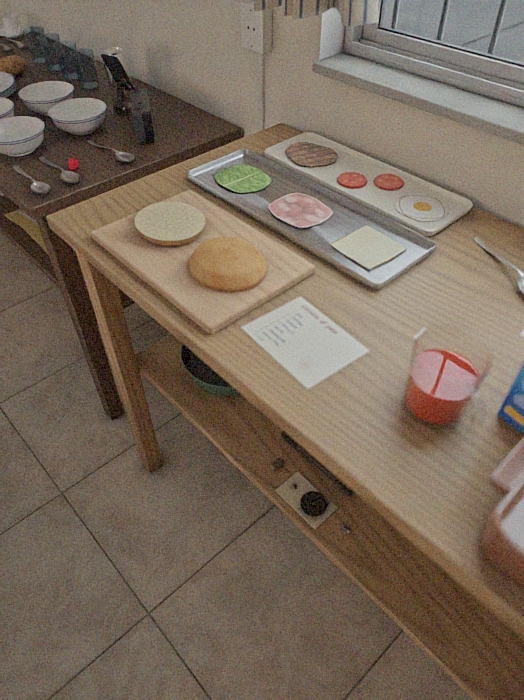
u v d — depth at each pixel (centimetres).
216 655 125.0
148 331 202.4
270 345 75.4
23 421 173.1
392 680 121.1
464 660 84.8
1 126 133.3
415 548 97.6
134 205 102.4
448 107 94.5
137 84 163.7
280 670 122.7
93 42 178.2
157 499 153.2
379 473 60.9
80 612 131.8
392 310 80.6
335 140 120.6
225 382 125.5
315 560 140.5
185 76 150.0
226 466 160.7
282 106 127.6
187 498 153.4
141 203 102.9
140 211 94.5
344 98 113.0
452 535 55.7
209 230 93.3
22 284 223.0
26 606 132.9
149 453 152.8
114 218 99.2
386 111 106.9
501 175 95.7
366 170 110.8
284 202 101.7
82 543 144.2
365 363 73.0
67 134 138.9
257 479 107.9
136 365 128.9
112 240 91.3
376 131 111.1
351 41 113.6
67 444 166.7
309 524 101.0
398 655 124.7
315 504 102.4
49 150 132.4
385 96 102.8
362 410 67.3
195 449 165.1
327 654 124.9
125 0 153.5
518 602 51.0
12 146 125.4
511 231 95.3
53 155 130.5
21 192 118.0
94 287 108.0
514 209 97.0
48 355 193.9
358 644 126.4
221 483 156.7
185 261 87.0
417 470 61.2
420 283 85.1
